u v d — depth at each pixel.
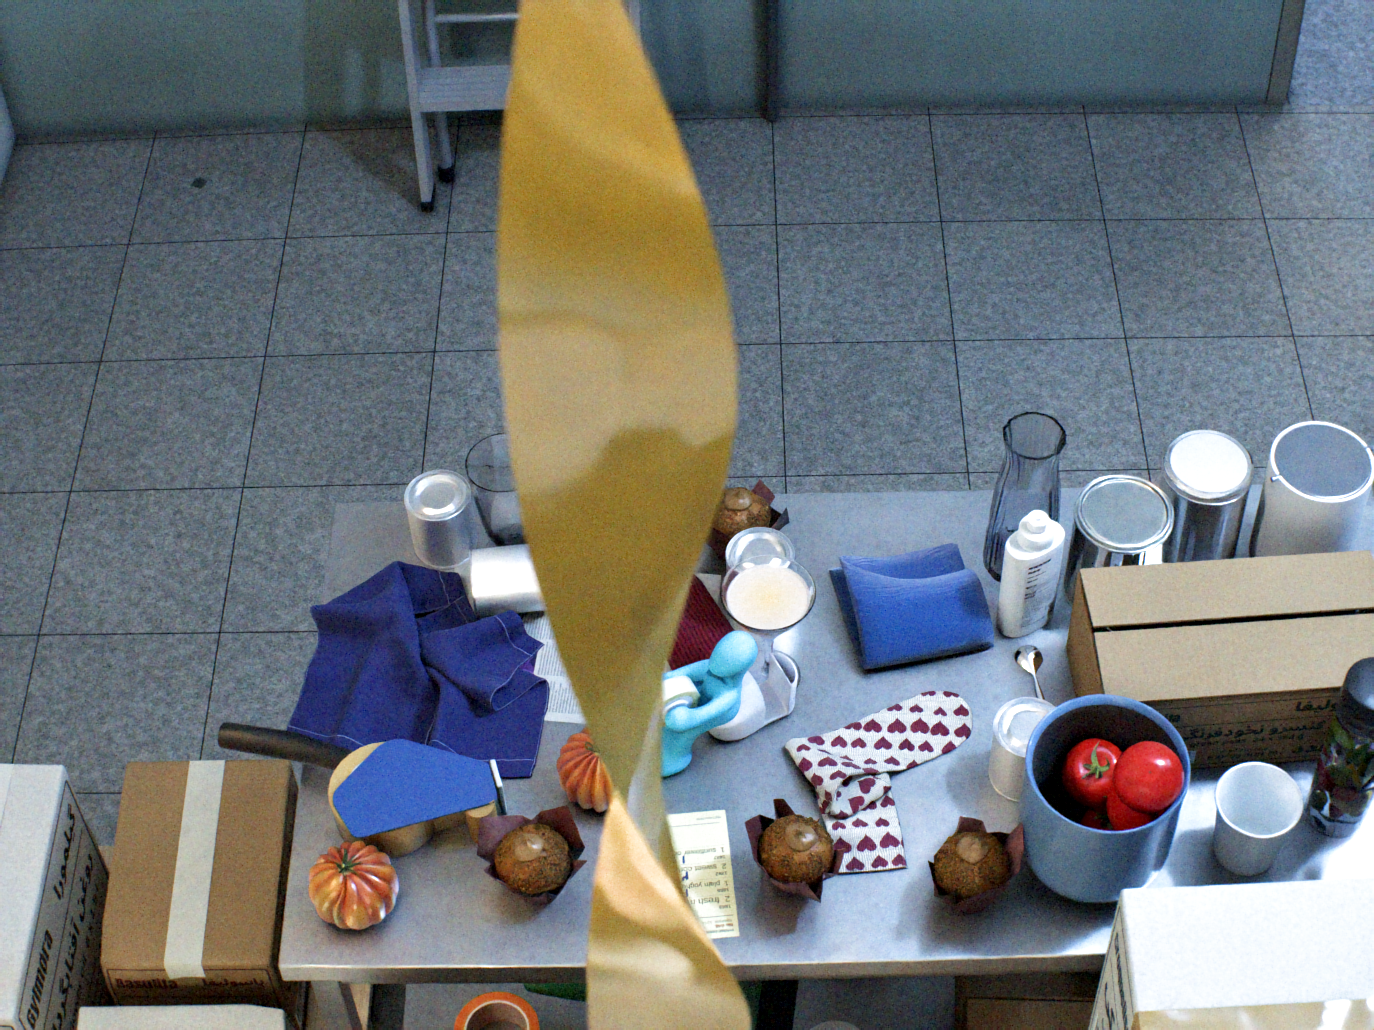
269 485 3.786
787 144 4.295
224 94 4.329
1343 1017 1.898
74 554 3.704
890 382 3.892
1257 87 4.309
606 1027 0.560
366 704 2.425
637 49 0.313
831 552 2.557
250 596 3.636
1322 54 4.438
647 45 4.249
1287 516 2.420
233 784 2.965
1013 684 2.433
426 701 2.428
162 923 2.832
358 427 3.864
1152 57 4.259
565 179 0.357
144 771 2.982
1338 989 1.918
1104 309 3.990
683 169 0.334
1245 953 1.945
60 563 3.692
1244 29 4.204
